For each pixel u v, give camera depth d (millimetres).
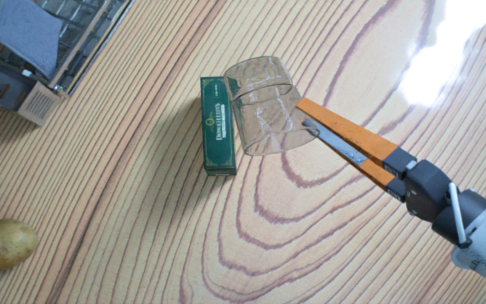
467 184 1314
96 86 1331
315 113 976
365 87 1329
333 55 1334
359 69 1332
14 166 1319
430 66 1332
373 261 1302
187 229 1308
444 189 912
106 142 1322
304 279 1300
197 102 1328
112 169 1318
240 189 1314
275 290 1299
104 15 1299
